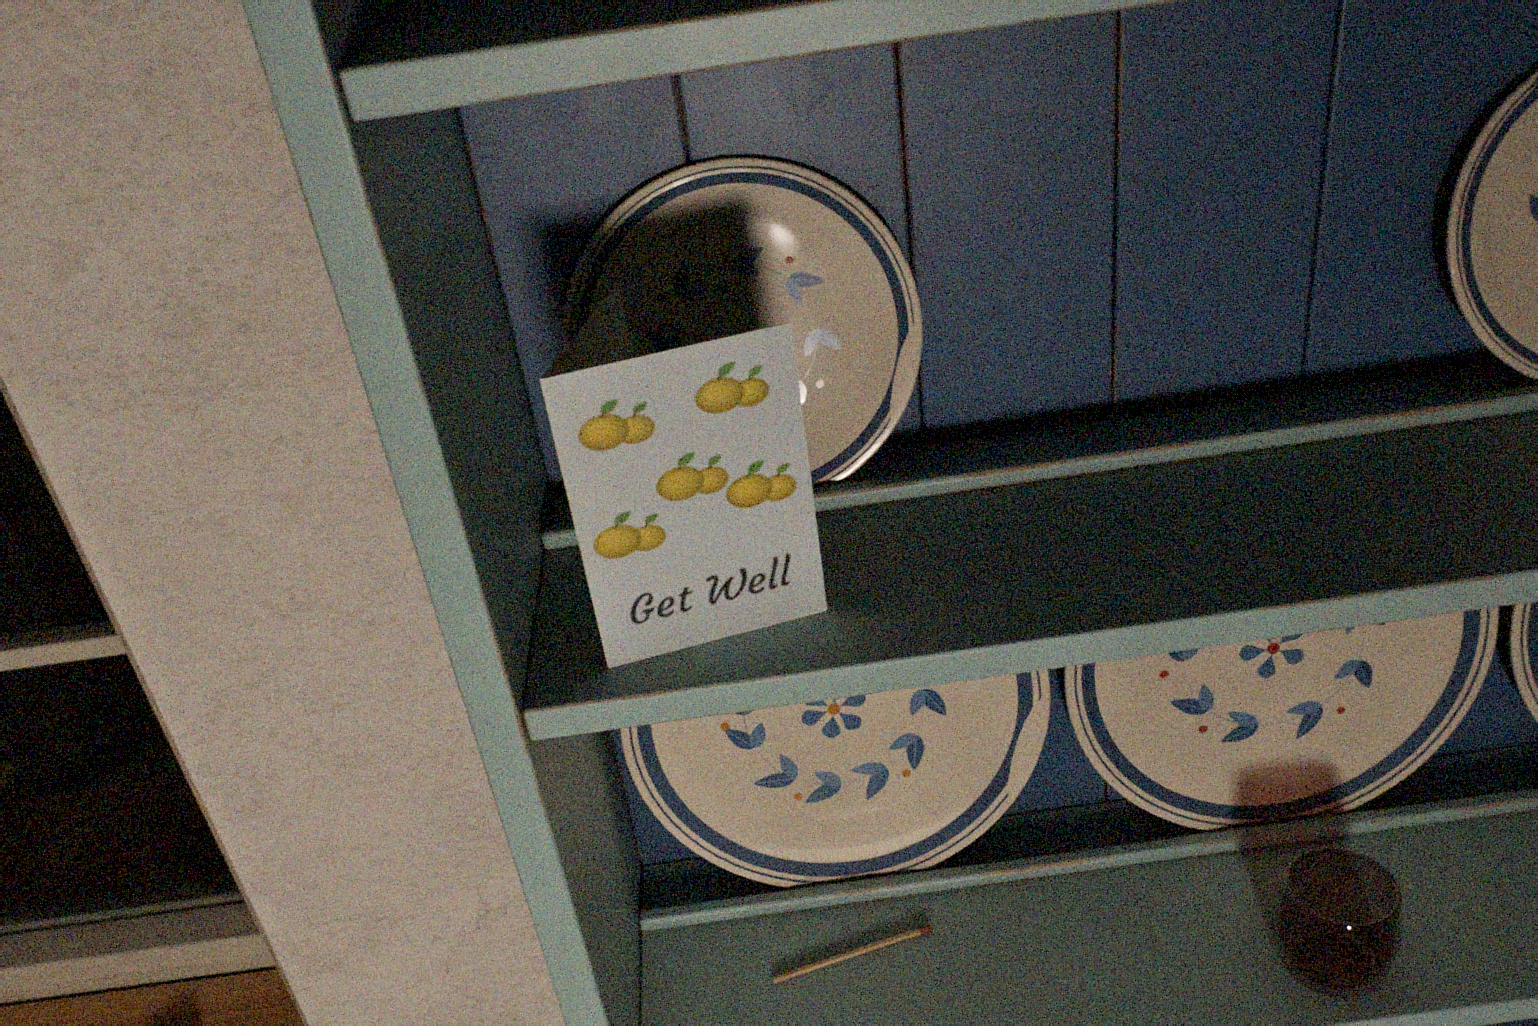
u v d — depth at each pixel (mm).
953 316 704
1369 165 674
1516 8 637
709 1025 780
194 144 647
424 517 519
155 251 673
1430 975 746
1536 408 684
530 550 660
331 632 801
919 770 837
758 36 436
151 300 686
